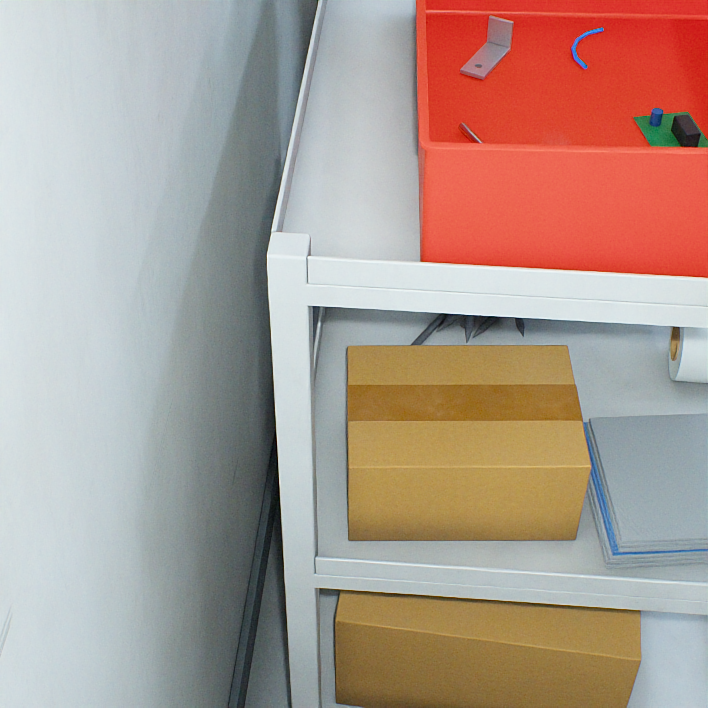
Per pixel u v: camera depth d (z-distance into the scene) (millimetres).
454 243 887
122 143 857
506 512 1153
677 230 874
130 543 955
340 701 1407
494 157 833
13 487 666
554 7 1186
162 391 1041
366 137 1044
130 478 942
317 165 1014
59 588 766
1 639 661
